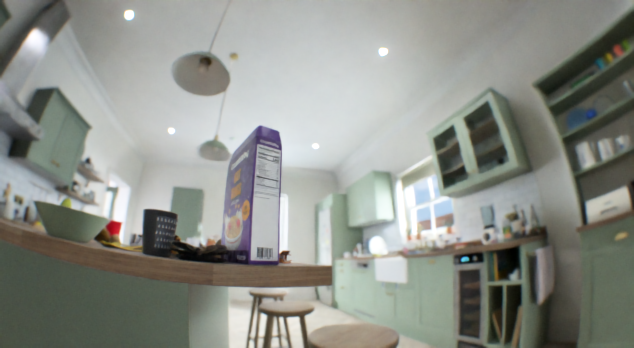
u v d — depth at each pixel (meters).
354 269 3.153
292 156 4.634
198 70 0.981
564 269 0.954
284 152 4.458
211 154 1.909
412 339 1.843
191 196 4.175
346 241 4.030
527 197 1.394
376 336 0.629
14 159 1.019
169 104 2.860
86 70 1.878
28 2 0.645
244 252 0.412
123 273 0.310
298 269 0.402
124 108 2.791
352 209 4.018
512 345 0.877
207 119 3.298
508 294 1.068
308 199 5.234
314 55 2.212
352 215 3.995
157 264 0.335
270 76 2.510
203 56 0.977
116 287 0.297
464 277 1.518
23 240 0.241
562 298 0.899
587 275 0.596
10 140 0.959
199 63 1.018
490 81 1.764
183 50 2.010
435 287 1.700
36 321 0.202
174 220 0.443
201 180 4.692
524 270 0.966
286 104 3.032
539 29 1.090
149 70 2.192
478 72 1.901
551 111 1.066
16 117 0.790
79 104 1.987
